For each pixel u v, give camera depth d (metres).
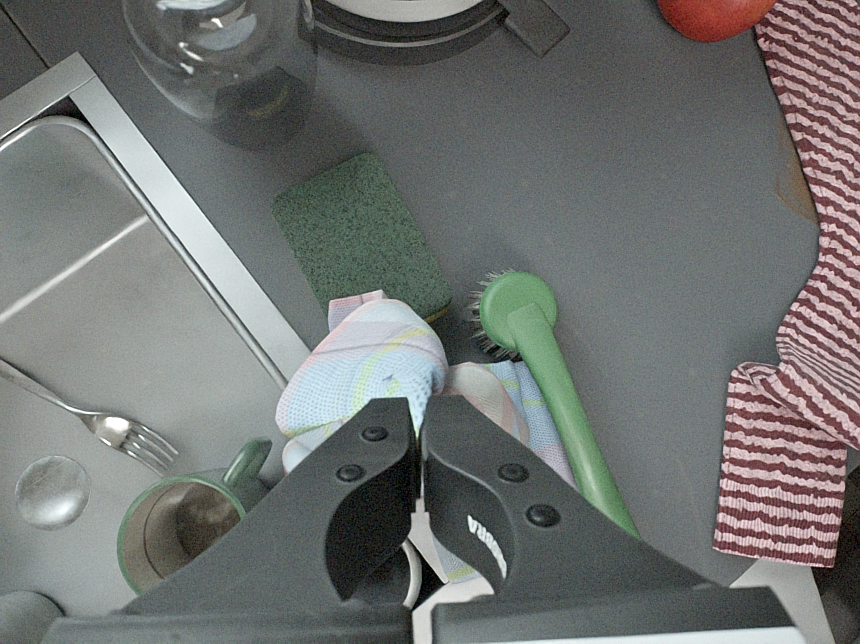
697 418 0.358
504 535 0.106
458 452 0.118
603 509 0.319
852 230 0.373
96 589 0.466
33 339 0.490
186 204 0.356
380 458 0.117
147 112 0.364
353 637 0.070
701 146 0.383
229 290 0.350
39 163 0.383
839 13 0.394
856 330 0.364
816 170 0.377
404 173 0.369
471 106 0.378
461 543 0.121
